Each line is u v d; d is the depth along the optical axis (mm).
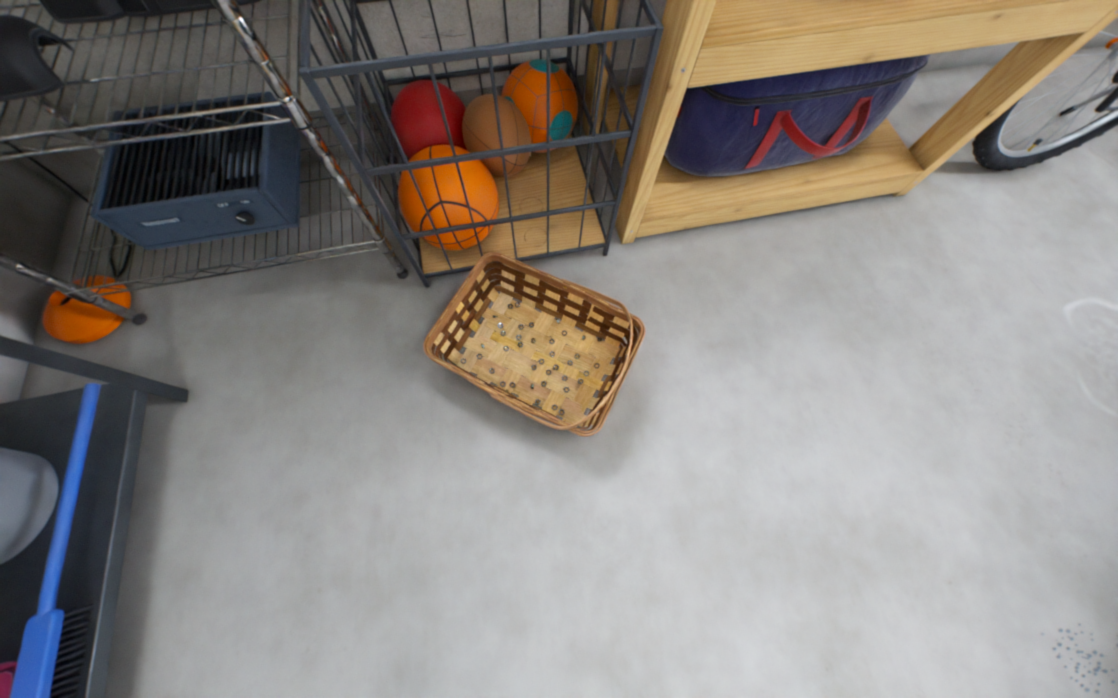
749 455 895
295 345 972
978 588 808
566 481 869
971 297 1050
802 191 1040
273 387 934
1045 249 1108
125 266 1037
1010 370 978
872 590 804
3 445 762
